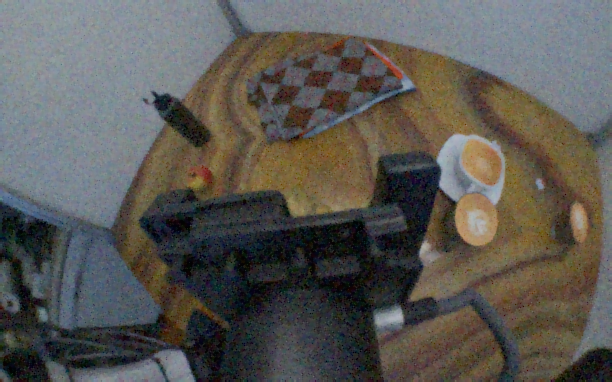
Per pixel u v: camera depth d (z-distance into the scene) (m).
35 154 0.232
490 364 0.210
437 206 0.345
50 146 0.273
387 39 0.513
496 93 0.386
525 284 0.244
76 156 0.360
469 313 0.265
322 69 0.487
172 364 0.178
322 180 0.413
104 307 0.694
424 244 0.330
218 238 0.055
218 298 0.067
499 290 0.261
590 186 0.225
